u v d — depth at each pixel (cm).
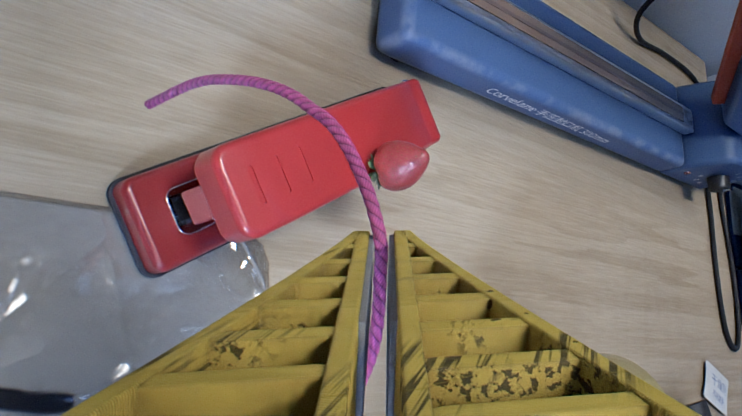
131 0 31.0
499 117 50.4
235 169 26.1
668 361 59.9
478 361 8.2
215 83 19.7
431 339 9.3
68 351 25.5
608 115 55.5
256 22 36.0
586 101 53.3
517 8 46.8
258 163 26.8
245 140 26.7
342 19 40.8
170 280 29.0
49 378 24.8
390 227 39.3
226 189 25.7
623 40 70.6
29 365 24.5
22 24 27.3
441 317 10.7
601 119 54.5
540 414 6.9
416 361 8.1
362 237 15.2
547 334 9.2
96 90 28.8
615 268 57.3
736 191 137.4
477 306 10.8
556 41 49.6
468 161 46.3
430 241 41.5
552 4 61.1
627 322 56.4
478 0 43.4
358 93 40.2
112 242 27.7
